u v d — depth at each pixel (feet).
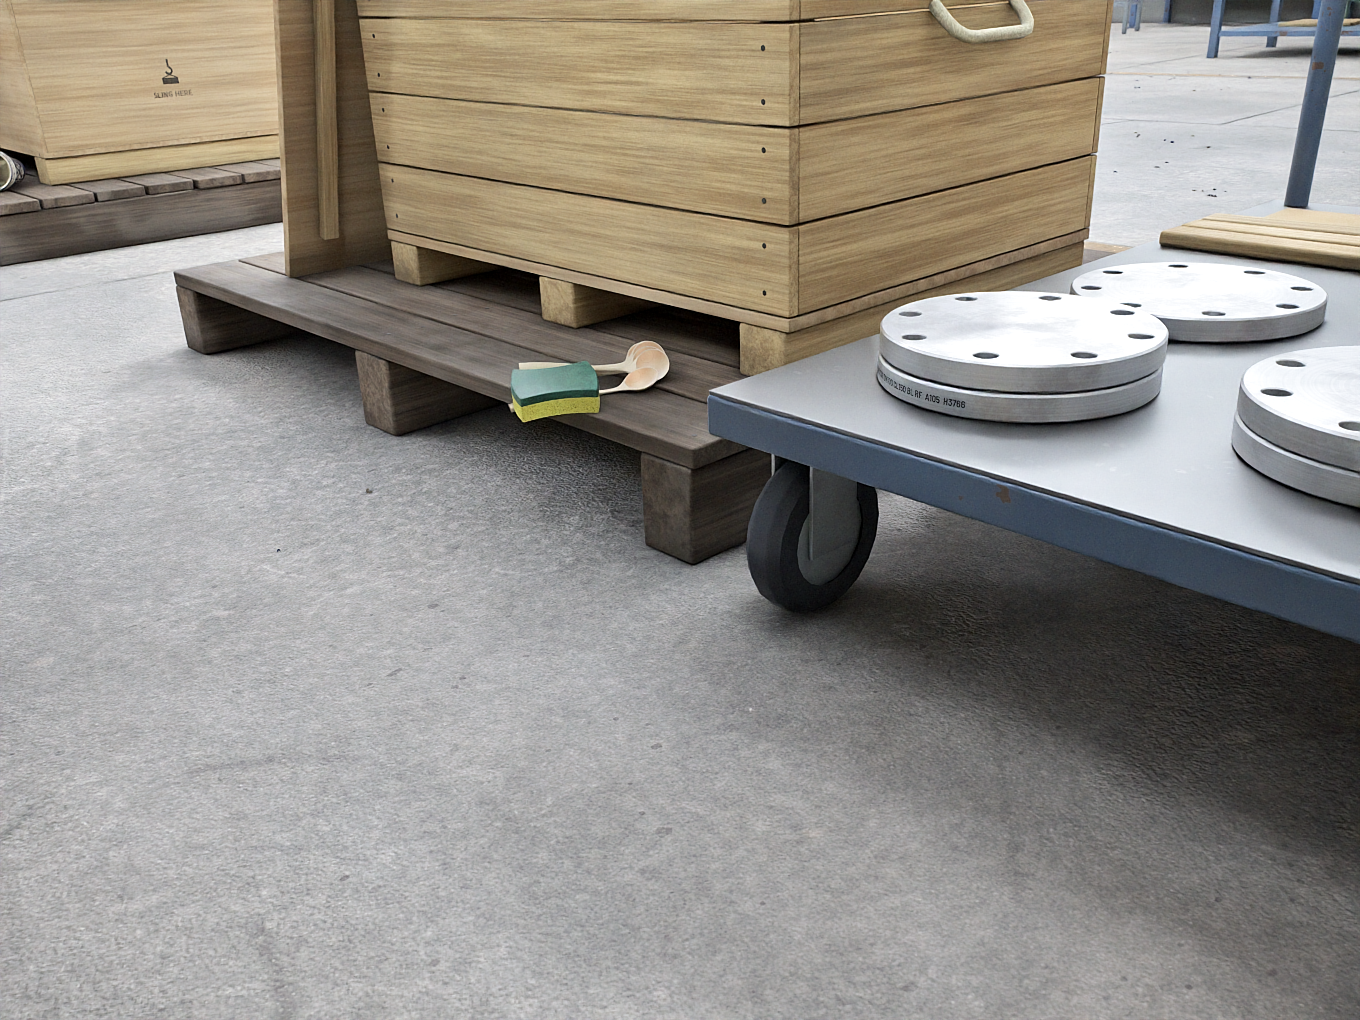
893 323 3.455
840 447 3.159
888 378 3.362
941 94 4.530
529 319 5.375
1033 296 3.668
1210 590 2.533
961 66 4.566
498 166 5.243
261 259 6.694
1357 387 2.820
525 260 5.312
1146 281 4.099
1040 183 5.137
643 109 4.503
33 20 8.908
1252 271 4.184
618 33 4.481
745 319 4.440
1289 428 2.666
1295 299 3.822
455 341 5.086
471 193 5.446
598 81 4.634
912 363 3.244
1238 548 2.470
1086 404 3.103
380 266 6.449
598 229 4.888
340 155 6.090
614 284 4.917
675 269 4.631
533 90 4.926
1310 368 2.957
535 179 5.086
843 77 4.146
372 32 5.633
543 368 4.306
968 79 4.616
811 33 3.988
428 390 5.305
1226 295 3.897
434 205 5.688
